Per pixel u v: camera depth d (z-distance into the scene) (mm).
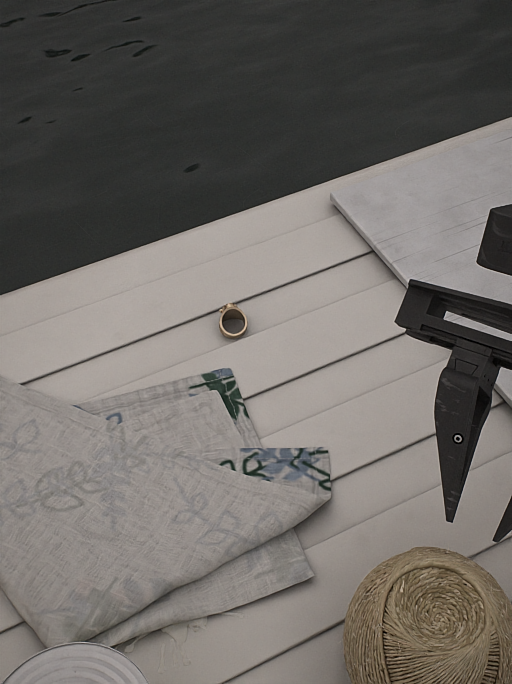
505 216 398
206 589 541
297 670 516
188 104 2607
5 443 614
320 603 538
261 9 2938
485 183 770
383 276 718
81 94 2648
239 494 580
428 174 779
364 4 2946
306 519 578
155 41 2826
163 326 684
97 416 627
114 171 2416
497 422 625
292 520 563
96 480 590
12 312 700
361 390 645
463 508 578
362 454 606
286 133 2511
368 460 603
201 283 712
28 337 679
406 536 566
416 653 440
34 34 2863
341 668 516
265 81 2675
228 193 2350
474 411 510
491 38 2801
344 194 764
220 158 2444
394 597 458
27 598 530
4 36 2858
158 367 662
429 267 706
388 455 609
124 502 580
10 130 2541
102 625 516
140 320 688
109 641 517
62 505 573
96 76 2707
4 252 2220
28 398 641
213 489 584
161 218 2292
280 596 542
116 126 2545
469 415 477
